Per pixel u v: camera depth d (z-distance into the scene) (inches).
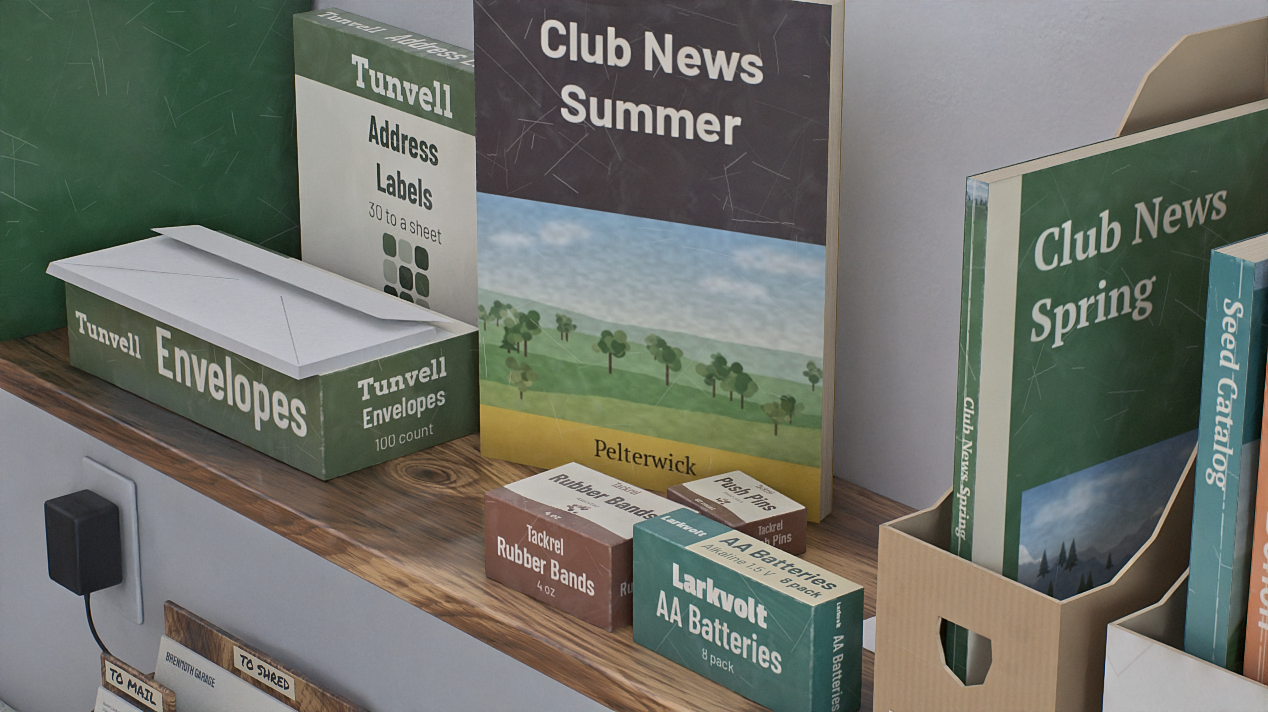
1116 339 48.82
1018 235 46.54
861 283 61.83
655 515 56.90
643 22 59.52
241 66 73.57
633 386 62.18
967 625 47.56
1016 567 48.67
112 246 72.55
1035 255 46.94
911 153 59.90
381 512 61.60
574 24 60.26
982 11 57.59
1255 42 51.45
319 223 71.40
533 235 62.21
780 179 59.15
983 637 48.59
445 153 66.76
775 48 58.34
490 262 62.91
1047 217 46.89
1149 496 50.52
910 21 59.11
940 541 49.62
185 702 82.74
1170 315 49.60
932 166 59.53
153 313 65.71
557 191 61.62
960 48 58.24
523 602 57.46
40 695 94.72
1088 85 55.96
